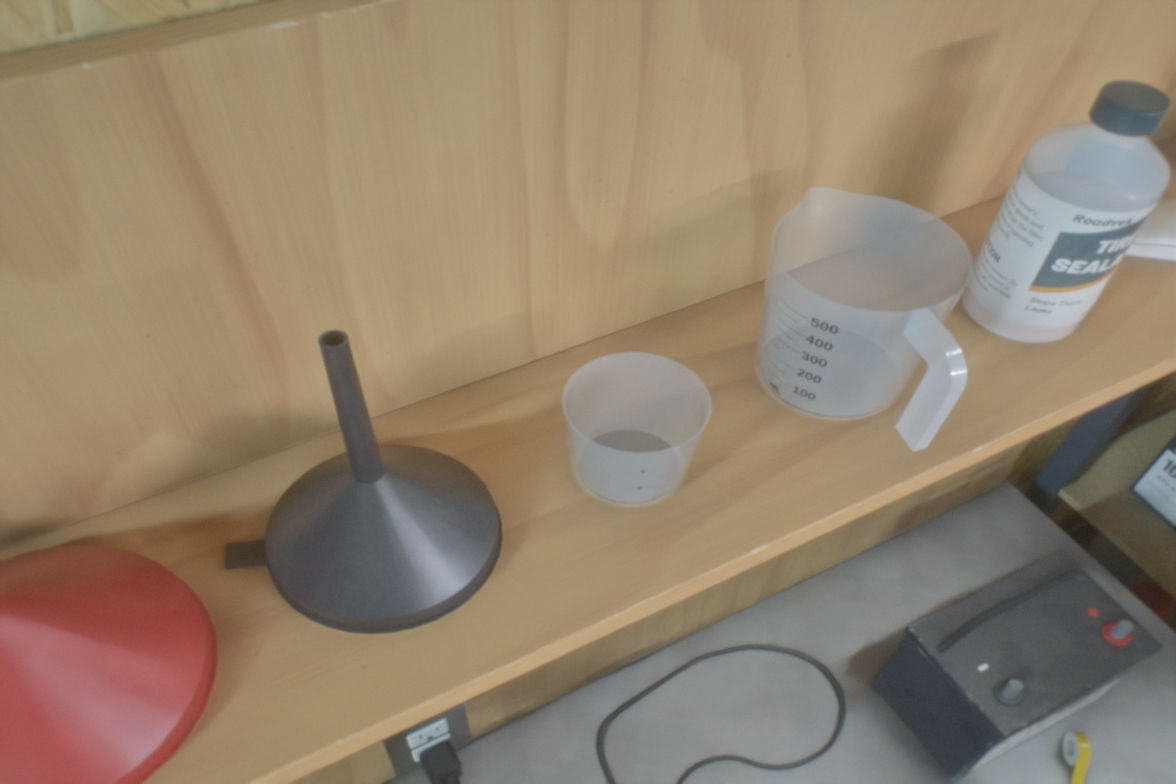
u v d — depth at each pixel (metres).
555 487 0.546
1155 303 0.660
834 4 0.507
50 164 0.373
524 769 1.040
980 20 0.573
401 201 0.467
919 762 1.059
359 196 0.453
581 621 0.492
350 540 0.470
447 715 0.839
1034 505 1.287
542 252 0.540
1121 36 0.655
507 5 0.417
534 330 0.588
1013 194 0.578
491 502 0.520
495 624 0.490
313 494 0.488
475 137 0.460
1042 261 0.578
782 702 1.098
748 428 0.578
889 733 1.079
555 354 0.612
